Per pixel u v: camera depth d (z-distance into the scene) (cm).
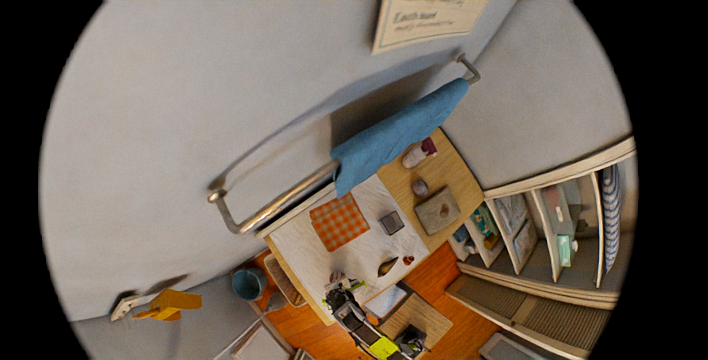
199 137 17.5
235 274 137.0
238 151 25.3
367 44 20.5
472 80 31.5
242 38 11.0
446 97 29.4
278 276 146.2
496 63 39.3
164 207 21.3
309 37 15.2
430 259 163.3
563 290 34.0
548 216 49.5
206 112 15.5
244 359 85.7
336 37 16.9
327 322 73.3
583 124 16.2
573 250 37.0
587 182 31.0
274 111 23.2
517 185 58.6
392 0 12.1
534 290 59.6
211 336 79.3
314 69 20.3
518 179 58.1
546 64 20.3
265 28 11.5
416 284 158.9
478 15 17.6
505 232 83.6
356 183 50.3
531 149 44.8
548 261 59.0
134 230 17.8
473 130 71.4
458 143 86.3
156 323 47.6
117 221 13.2
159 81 8.5
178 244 34.5
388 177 85.5
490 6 16.9
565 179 31.2
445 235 80.4
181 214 26.7
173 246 33.2
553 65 17.8
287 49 15.2
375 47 19.0
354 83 28.1
